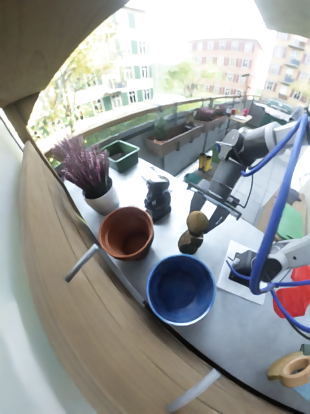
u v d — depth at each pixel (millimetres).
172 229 425
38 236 116
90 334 74
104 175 376
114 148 707
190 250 345
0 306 57
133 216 356
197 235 297
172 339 215
